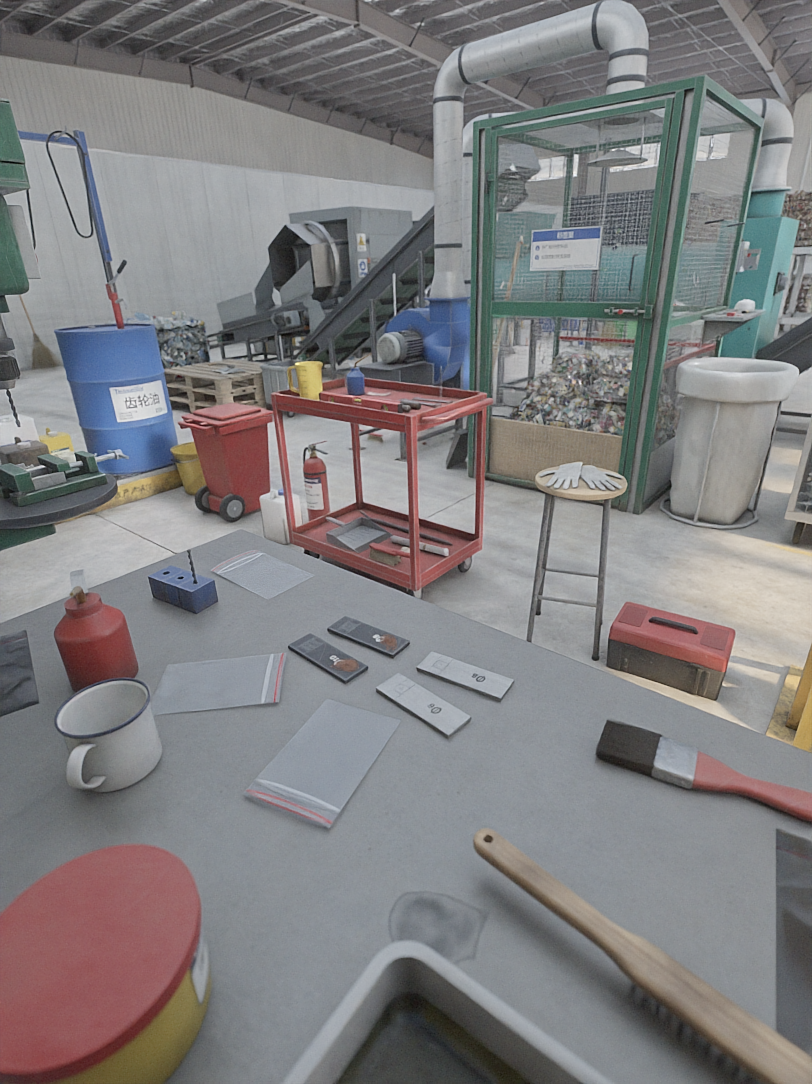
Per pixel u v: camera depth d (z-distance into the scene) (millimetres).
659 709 682
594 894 484
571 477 1994
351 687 732
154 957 365
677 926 459
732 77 25211
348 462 4443
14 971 360
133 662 753
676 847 521
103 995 346
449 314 4326
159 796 586
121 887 407
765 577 2678
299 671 764
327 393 2436
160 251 10519
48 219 9095
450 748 635
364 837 538
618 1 3053
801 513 2863
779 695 1951
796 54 22793
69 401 6920
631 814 553
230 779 603
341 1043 341
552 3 18971
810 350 4379
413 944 380
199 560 1068
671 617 2071
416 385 2646
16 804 581
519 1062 341
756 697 1945
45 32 19953
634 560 2863
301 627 858
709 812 553
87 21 19371
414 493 2214
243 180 11395
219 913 477
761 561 2821
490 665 765
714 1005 379
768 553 2895
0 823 562
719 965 433
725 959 436
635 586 2632
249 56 23167
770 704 1913
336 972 435
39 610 921
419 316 4501
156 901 398
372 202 14045
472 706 695
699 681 1932
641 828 539
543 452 3679
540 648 797
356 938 457
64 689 742
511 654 786
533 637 2291
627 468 3318
